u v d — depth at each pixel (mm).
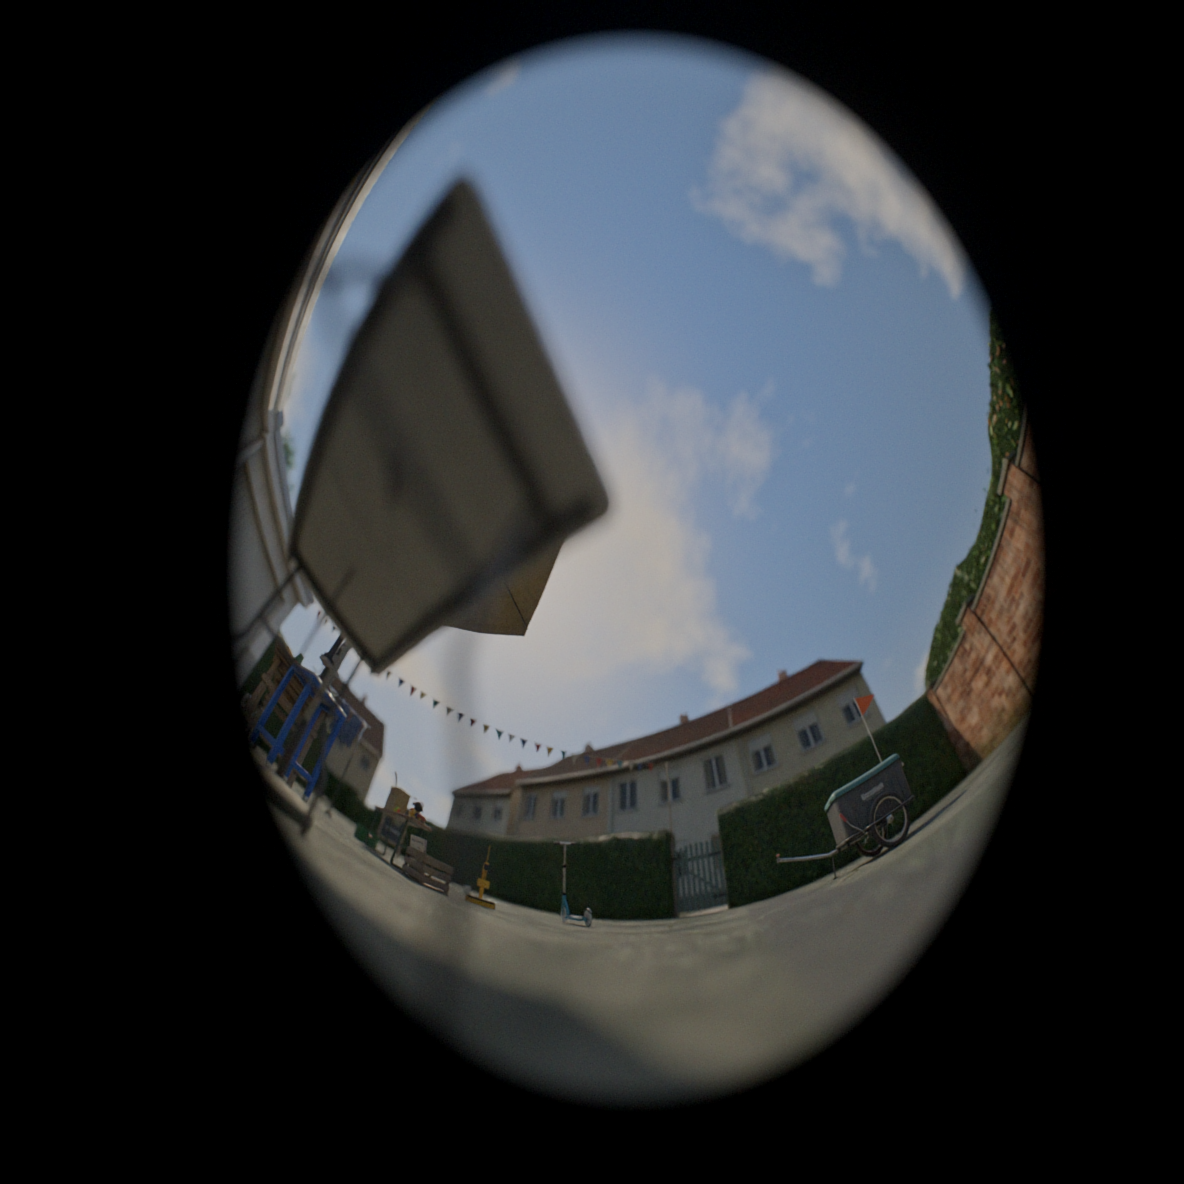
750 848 3680
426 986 149
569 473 550
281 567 2292
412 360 399
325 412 376
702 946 724
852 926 320
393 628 776
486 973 283
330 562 625
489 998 196
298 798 462
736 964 407
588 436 523
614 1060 120
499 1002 195
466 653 278
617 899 3993
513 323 400
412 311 352
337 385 356
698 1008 228
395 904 432
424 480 530
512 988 257
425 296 344
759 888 3192
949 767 2331
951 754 2426
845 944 255
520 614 2703
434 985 95
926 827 965
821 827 3271
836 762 3773
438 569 655
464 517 585
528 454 525
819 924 476
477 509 577
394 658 864
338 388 364
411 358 397
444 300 351
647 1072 102
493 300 375
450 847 6043
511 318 395
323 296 128
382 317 339
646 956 657
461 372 430
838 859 2803
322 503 517
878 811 1454
